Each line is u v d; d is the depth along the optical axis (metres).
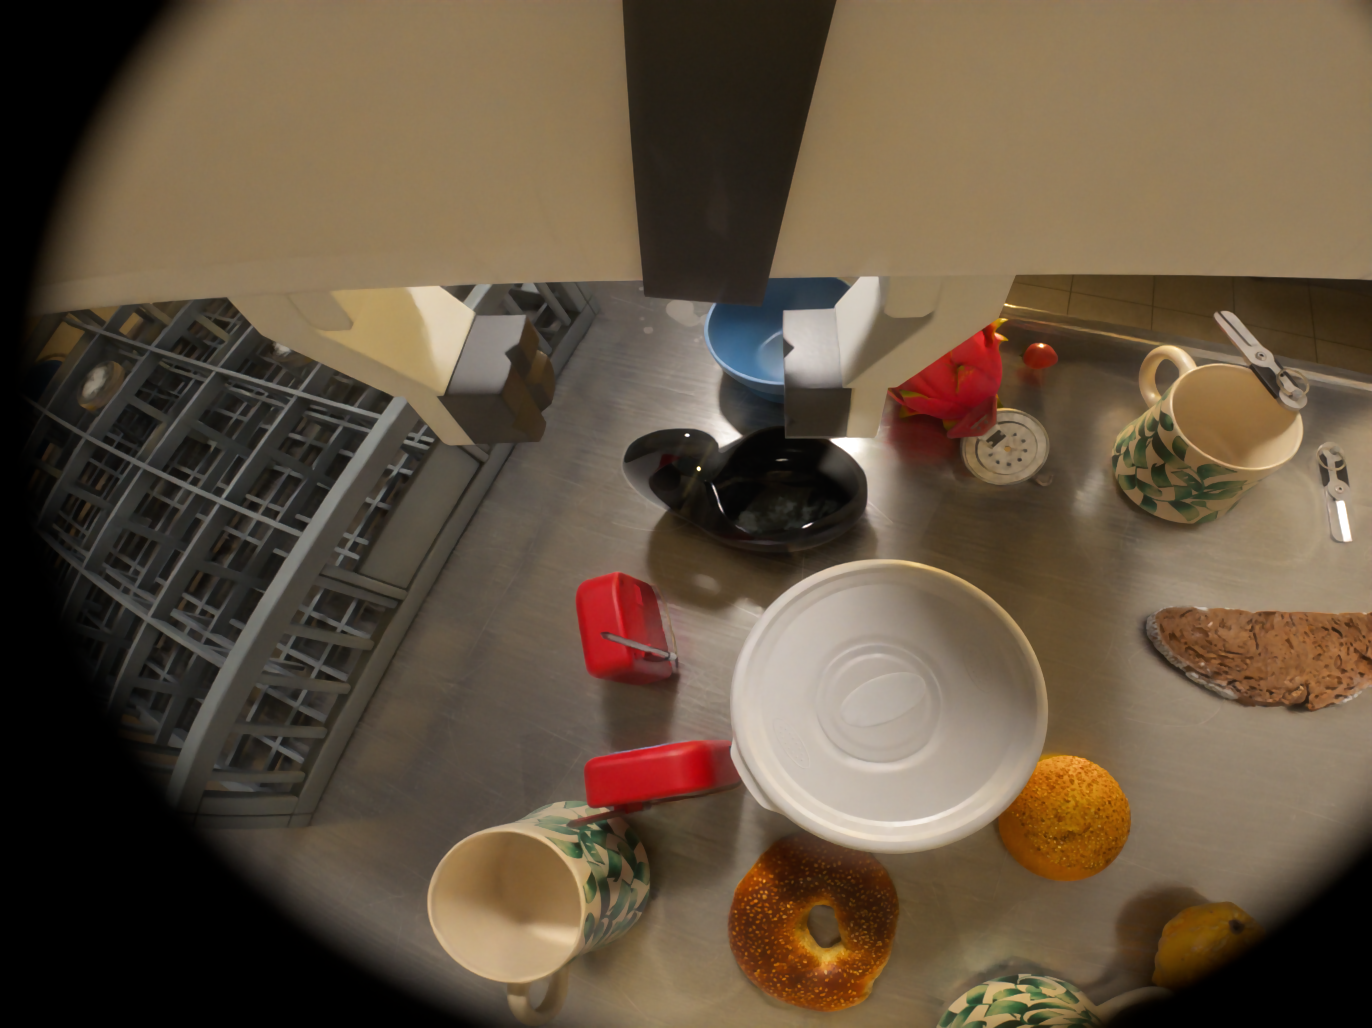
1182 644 0.397
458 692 0.431
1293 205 0.054
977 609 0.329
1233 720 0.379
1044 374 0.525
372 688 0.431
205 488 0.472
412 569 0.453
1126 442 0.452
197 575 0.493
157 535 0.438
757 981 0.312
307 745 0.416
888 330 0.086
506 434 0.101
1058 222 0.056
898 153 0.050
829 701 0.314
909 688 0.313
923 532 0.465
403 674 0.440
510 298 0.485
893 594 0.339
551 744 0.409
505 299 0.480
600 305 0.607
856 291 0.098
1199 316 1.562
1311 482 0.455
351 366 0.084
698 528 0.481
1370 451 0.462
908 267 0.062
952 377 0.447
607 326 0.592
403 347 0.088
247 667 0.329
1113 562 0.441
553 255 0.059
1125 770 0.372
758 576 0.458
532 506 0.503
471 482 0.494
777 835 0.371
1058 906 0.336
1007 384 0.523
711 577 0.461
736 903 0.334
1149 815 0.356
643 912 0.353
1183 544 0.442
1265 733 0.372
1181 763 0.370
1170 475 0.408
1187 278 1.627
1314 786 0.350
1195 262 0.061
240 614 0.467
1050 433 0.497
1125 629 0.417
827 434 0.103
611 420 0.538
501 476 0.519
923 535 0.464
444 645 0.450
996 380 0.471
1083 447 0.488
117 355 0.600
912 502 0.478
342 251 0.057
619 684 0.427
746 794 0.385
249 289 0.061
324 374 0.458
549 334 0.583
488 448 0.505
